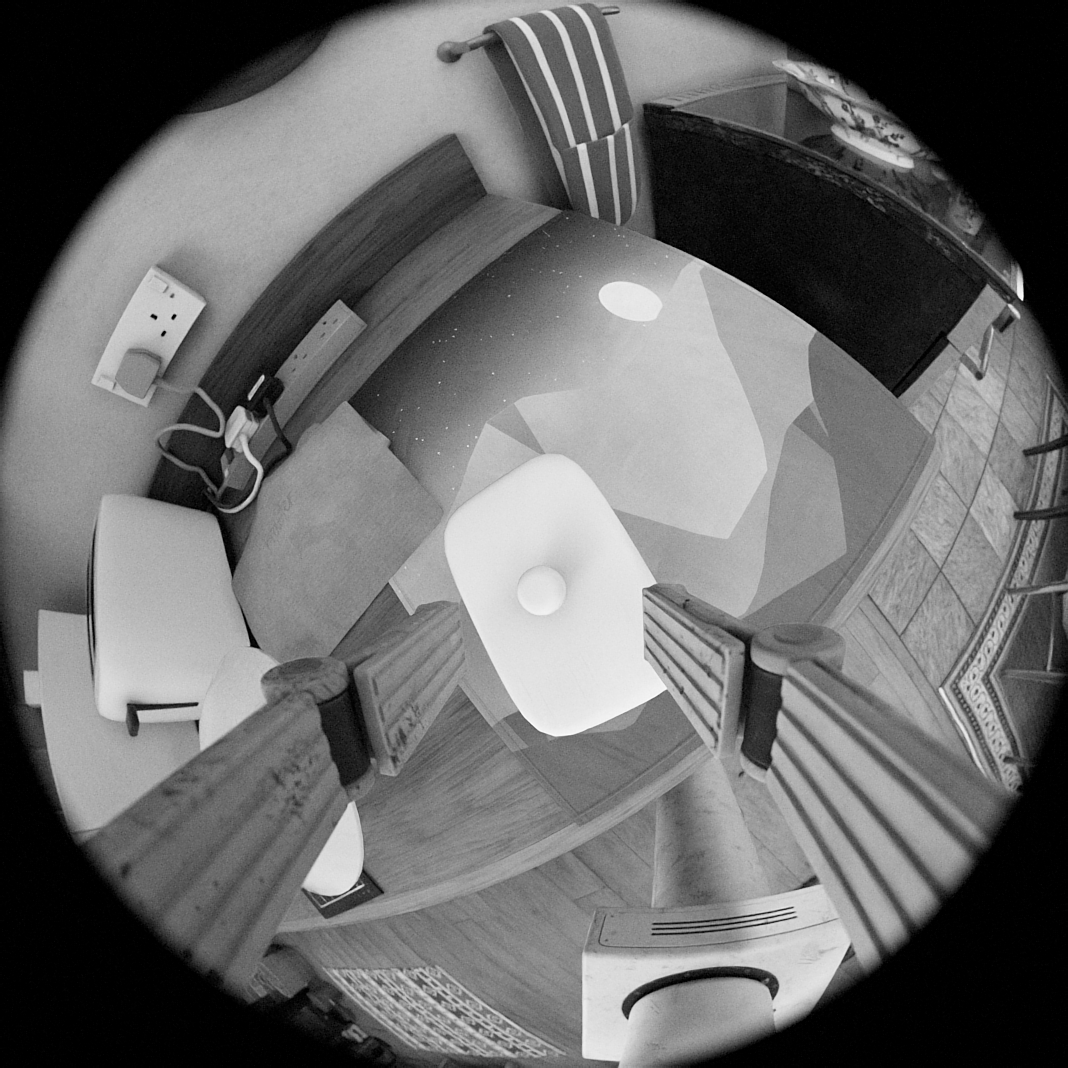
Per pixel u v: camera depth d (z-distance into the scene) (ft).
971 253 0.405
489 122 0.914
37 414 0.436
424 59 0.523
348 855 0.452
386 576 0.919
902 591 2.588
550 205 1.476
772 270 1.530
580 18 0.406
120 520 0.747
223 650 0.912
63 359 0.449
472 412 0.937
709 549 0.695
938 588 2.397
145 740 0.838
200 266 0.717
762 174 0.997
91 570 0.669
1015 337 1.826
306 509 0.950
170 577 0.851
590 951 0.625
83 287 0.372
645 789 0.639
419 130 0.815
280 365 1.241
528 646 0.555
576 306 0.905
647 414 0.787
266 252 0.875
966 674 2.007
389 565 0.919
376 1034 2.728
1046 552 1.549
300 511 0.949
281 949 3.864
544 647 0.547
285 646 0.965
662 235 1.993
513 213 1.103
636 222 1.881
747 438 0.705
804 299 1.507
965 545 2.296
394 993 3.084
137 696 0.611
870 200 0.662
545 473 0.602
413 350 1.068
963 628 2.156
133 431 0.893
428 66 0.560
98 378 0.589
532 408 0.882
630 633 0.512
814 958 0.363
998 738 1.499
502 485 0.625
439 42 0.470
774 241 1.334
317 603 0.939
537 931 2.969
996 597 1.965
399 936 3.435
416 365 1.047
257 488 1.161
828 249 1.088
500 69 0.631
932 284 0.701
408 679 0.234
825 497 0.627
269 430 1.205
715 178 1.231
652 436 0.774
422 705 0.248
